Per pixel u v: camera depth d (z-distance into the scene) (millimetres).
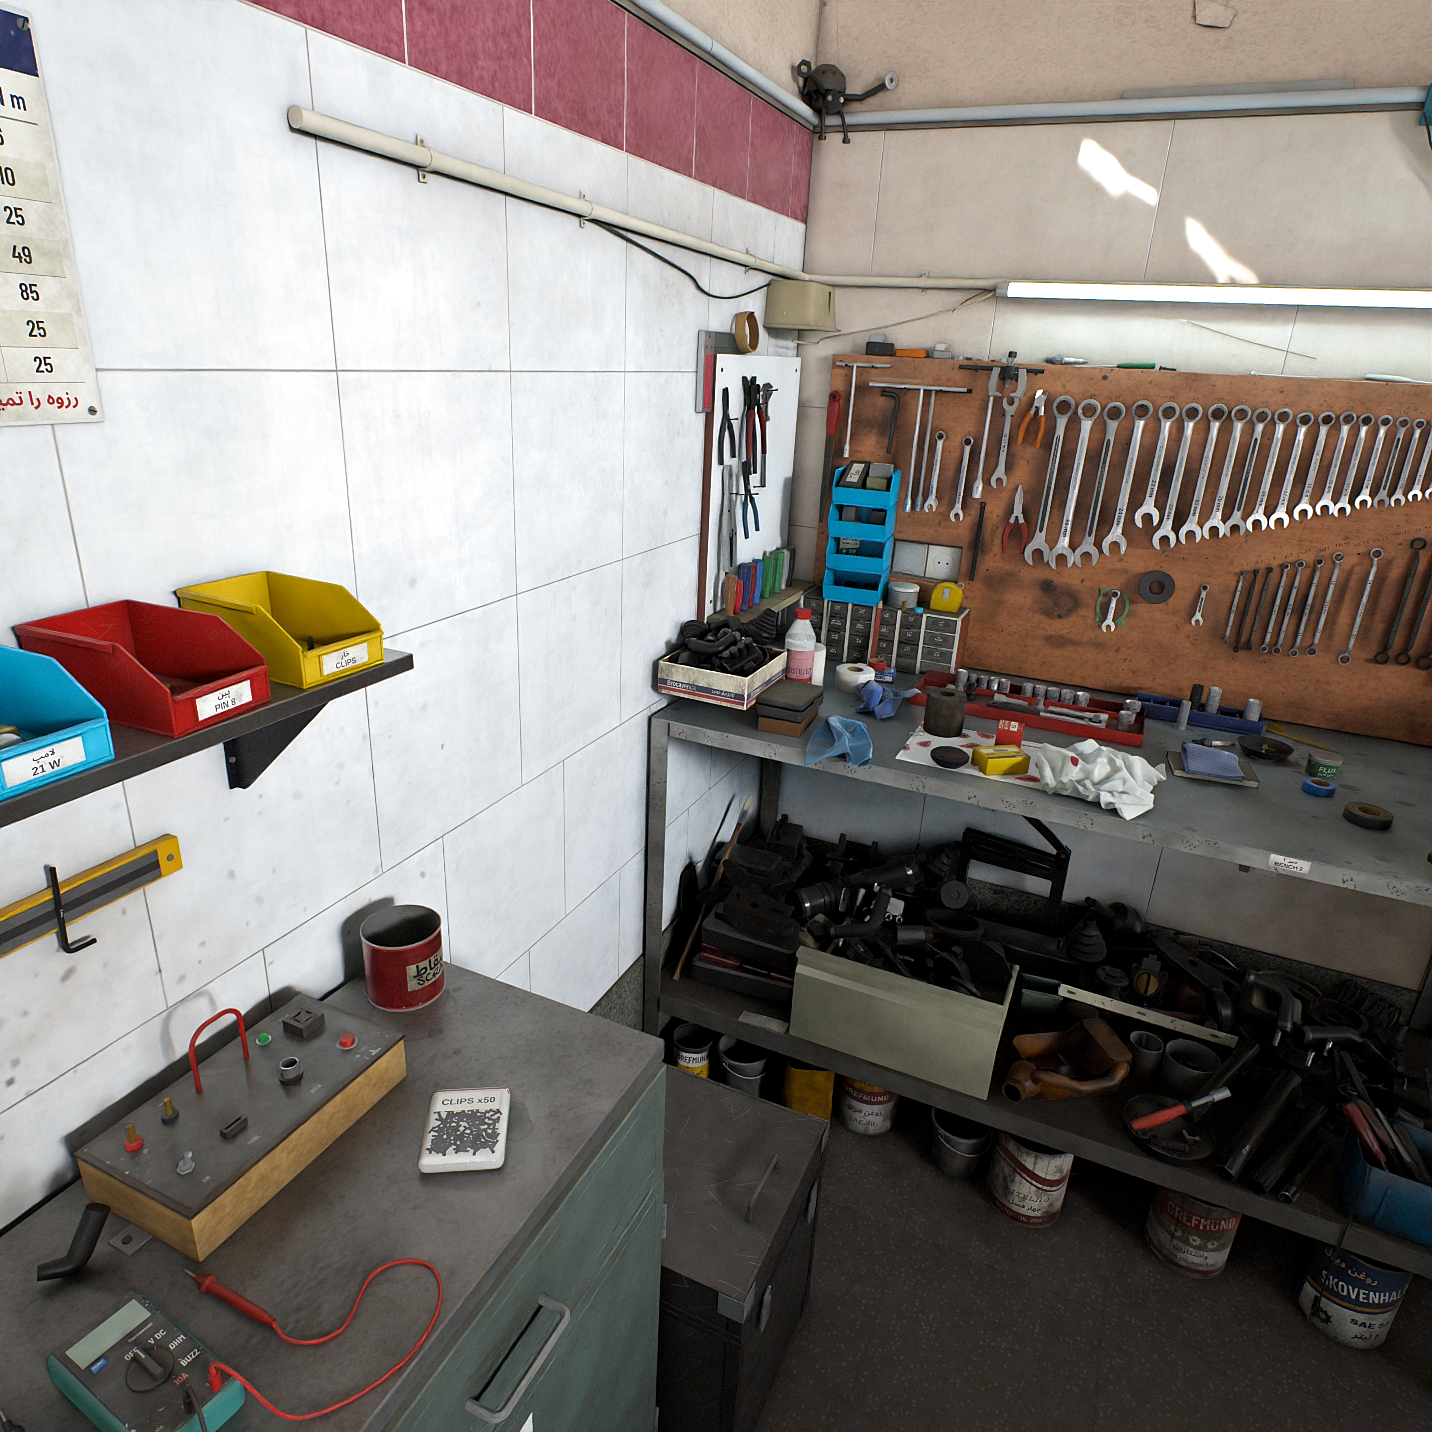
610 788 1917
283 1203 962
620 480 1716
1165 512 2098
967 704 2093
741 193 1930
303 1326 845
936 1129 2138
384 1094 1101
